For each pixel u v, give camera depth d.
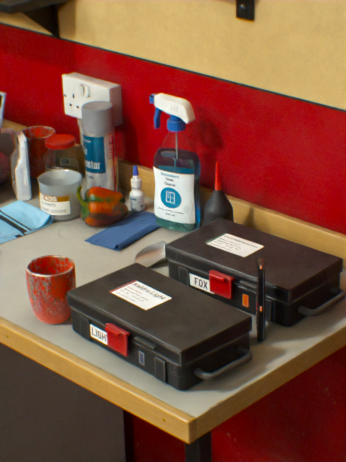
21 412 2.397
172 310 1.807
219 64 2.155
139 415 1.735
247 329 1.785
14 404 2.376
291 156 2.102
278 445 2.385
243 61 2.110
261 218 2.184
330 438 2.268
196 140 2.265
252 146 2.163
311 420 2.290
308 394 2.272
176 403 1.701
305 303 1.904
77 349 1.850
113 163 2.356
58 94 2.526
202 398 1.711
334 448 2.270
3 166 2.451
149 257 2.131
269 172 2.153
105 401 2.579
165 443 2.663
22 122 2.654
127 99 2.370
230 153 2.210
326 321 1.908
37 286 1.886
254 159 2.170
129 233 2.239
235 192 2.235
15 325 1.927
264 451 2.423
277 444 2.386
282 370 1.793
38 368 2.397
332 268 1.938
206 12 2.136
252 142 2.160
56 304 1.898
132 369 1.790
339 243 2.066
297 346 1.838
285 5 1.999
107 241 2.210
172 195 2.214
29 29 2.525
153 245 2.142
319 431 2.284
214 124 2.215
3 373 2.329
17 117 2.662
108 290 1.874
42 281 1.879
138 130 2.377
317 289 1.920
